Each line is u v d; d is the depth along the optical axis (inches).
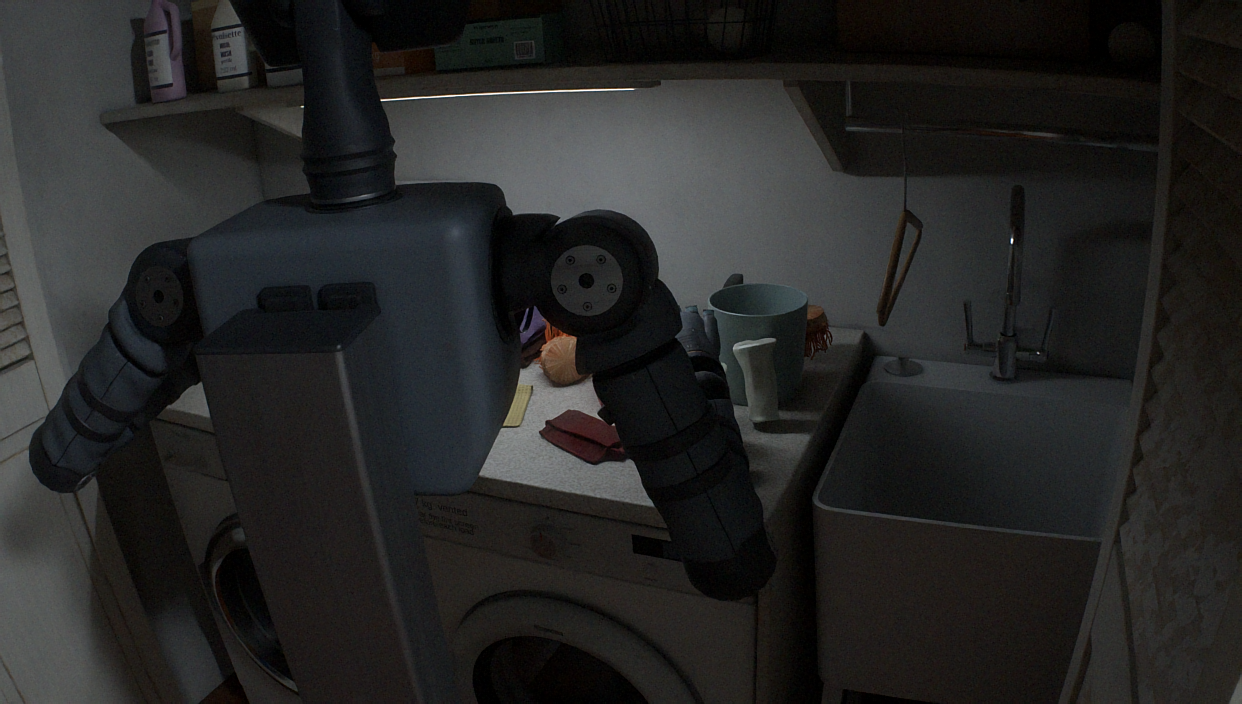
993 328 59.98
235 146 78.37
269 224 25.33
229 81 59.85
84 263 64.05
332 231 24.26
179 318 27.87
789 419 51.62
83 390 29.33
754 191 63.54
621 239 26.01
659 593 49.17
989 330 60.15
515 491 47.10
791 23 58.08
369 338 22.96
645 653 50.01
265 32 26.01
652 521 44.24
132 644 63.91
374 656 24.81
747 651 48.29
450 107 70.81
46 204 59.83
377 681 25.20
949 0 44.85
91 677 59.54
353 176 25.76
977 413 57.56
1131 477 28.35
